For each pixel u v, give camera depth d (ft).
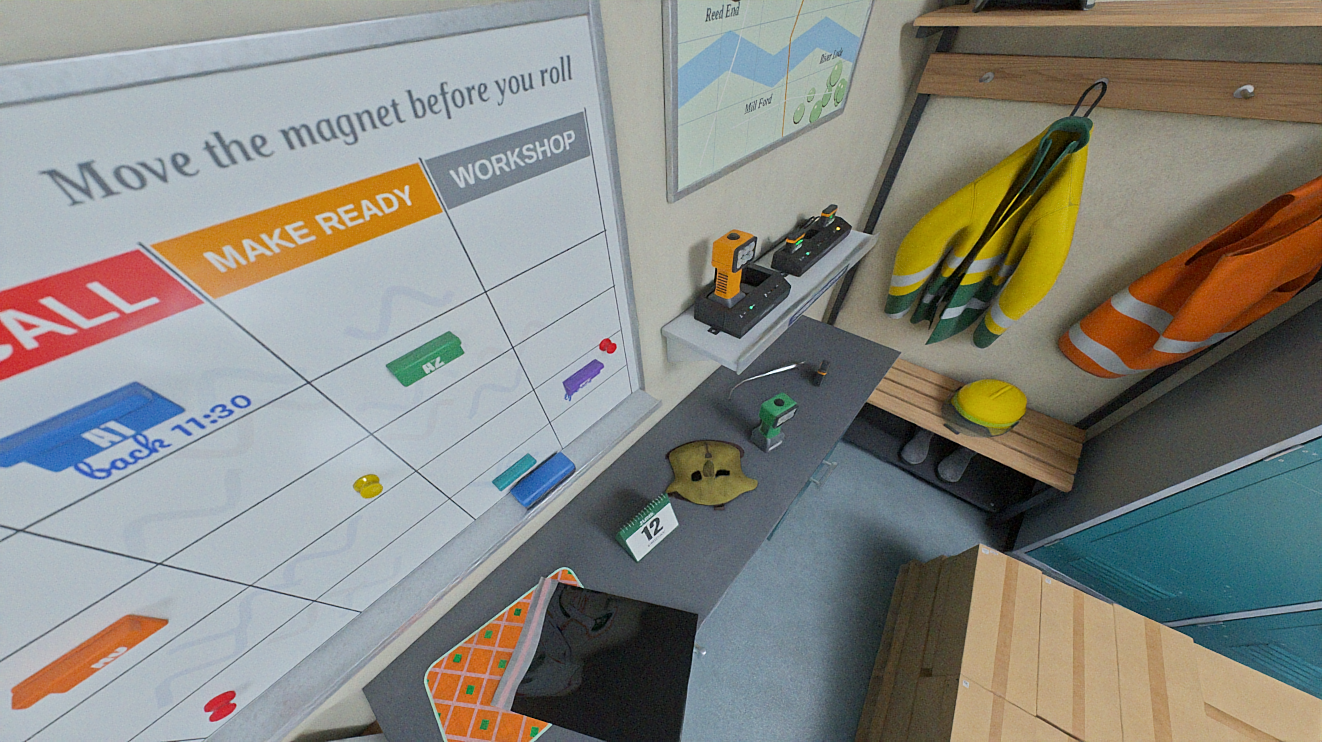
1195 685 3.089
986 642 3.364
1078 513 4.290
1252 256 2.911
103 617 1.178
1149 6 2.636
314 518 1.523
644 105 1.729
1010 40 3.425
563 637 2.482
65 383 0.891
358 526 1.696
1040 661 3.256
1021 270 3.785
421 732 2.238
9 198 0.728
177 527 1.199
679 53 1.691
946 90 3.763
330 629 1.887
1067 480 4.490
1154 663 3.193
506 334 1.752
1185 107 2.978
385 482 1.682
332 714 2.324
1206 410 3.565
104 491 1.034
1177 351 3.542
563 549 2.901
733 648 4.757
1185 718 2.965
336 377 1.315
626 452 3.448
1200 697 3.039
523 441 2.239
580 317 2.055
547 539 2.960
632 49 1.550
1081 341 4.171
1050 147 3.433
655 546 2.861
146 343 0.952
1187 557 3.661
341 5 0.939
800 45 2.283
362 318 1.280
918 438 6.048
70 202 0.777
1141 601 4.256
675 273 2.598
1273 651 3.686
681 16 1.605
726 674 4.588
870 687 4.376
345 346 1.286
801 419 3.571
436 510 2.004
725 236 2.377
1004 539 5.413
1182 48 2.923
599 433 2.677
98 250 0.831
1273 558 3.228
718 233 2.738
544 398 2.180
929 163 4.330
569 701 2.263
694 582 2.688
